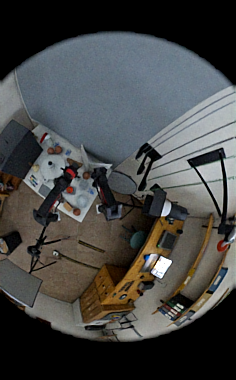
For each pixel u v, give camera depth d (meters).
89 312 0.525
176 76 0.093
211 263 0.453
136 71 0.134
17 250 0.835
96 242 1.467
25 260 0.858
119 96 0.257
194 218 1.141
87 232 1.441
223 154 0.262
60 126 0.616
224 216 0.176
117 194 1.711
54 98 0.331
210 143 0.293
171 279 0.763
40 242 0.688
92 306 0.649
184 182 0.700
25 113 0.708
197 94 0.106
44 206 0.366
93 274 1.328
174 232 1.181
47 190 0.724
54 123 0.601
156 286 0.834
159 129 0.318
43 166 0.696
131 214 1.765
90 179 0.884
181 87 0.120
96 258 1.416
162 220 1.101
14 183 0.926
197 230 0.975
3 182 0.656
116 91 0.239
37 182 0.692
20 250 0.872
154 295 0.702
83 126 0.521
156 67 0.095
